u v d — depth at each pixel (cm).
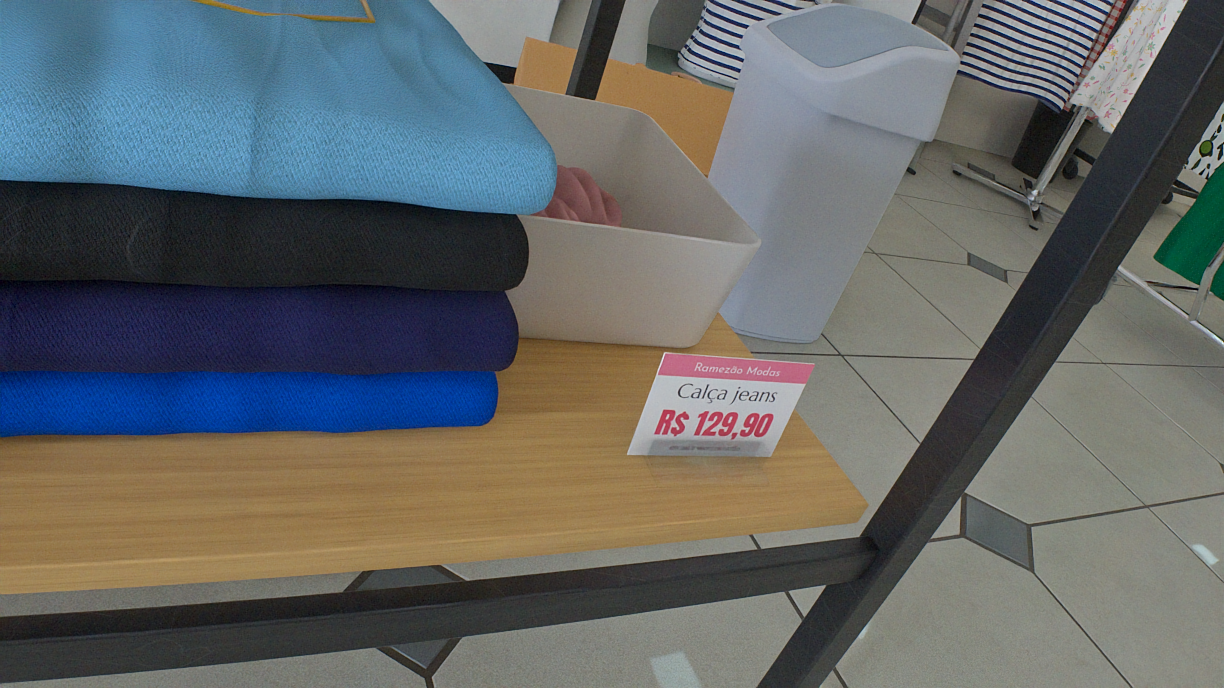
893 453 117.6
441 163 36.7
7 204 30.5
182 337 35.5
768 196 120.1
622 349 60.3
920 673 83.7
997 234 232.5
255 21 42.2
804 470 54.7
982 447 48.0
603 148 77.3
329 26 45.7
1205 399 178.1
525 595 41.6
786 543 94.5
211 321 36.1
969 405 47.3
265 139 32.8
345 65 40.1
